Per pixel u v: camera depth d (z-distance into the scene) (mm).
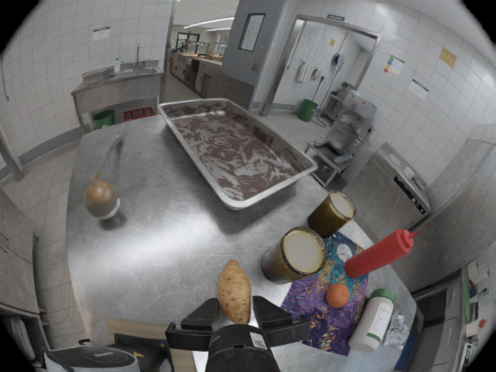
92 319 109
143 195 304
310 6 1260
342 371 129
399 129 1291
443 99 661
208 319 128
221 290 199
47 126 764
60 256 578
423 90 836
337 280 283
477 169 322
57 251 582
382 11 616
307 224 373
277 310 154
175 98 2875
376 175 1186
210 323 120
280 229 344
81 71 756
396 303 246
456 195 528
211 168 415
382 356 137
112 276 178
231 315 170
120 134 399
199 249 268
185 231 283
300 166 486
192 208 322
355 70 3509
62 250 617
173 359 116
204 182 378
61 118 894
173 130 384
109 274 178
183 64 3390
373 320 173
